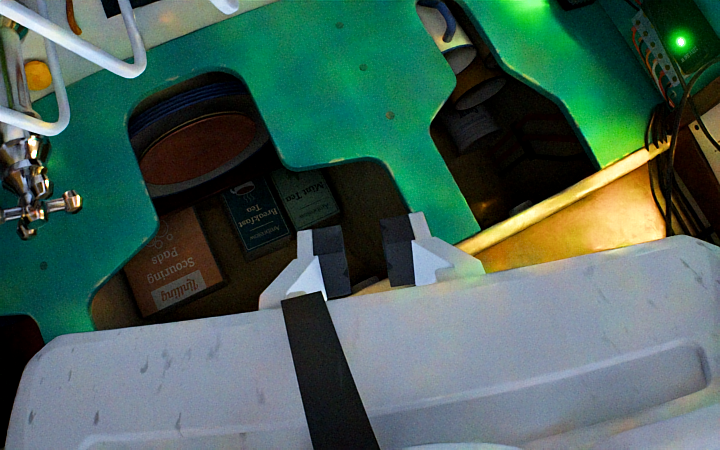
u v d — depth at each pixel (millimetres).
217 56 496
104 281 432
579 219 534
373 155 490
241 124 616
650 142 540
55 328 412
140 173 458
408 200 484
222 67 496
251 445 114
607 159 525
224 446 114
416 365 124
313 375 115
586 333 124
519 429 109
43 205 316
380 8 534
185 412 119
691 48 454
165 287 715
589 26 569
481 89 787
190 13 474
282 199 768
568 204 515
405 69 518
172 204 720
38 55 409
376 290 458
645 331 122
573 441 99
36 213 311
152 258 723
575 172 775
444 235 480
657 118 536
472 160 973
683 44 461
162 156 605
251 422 116
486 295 140
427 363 124
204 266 726
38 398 124
